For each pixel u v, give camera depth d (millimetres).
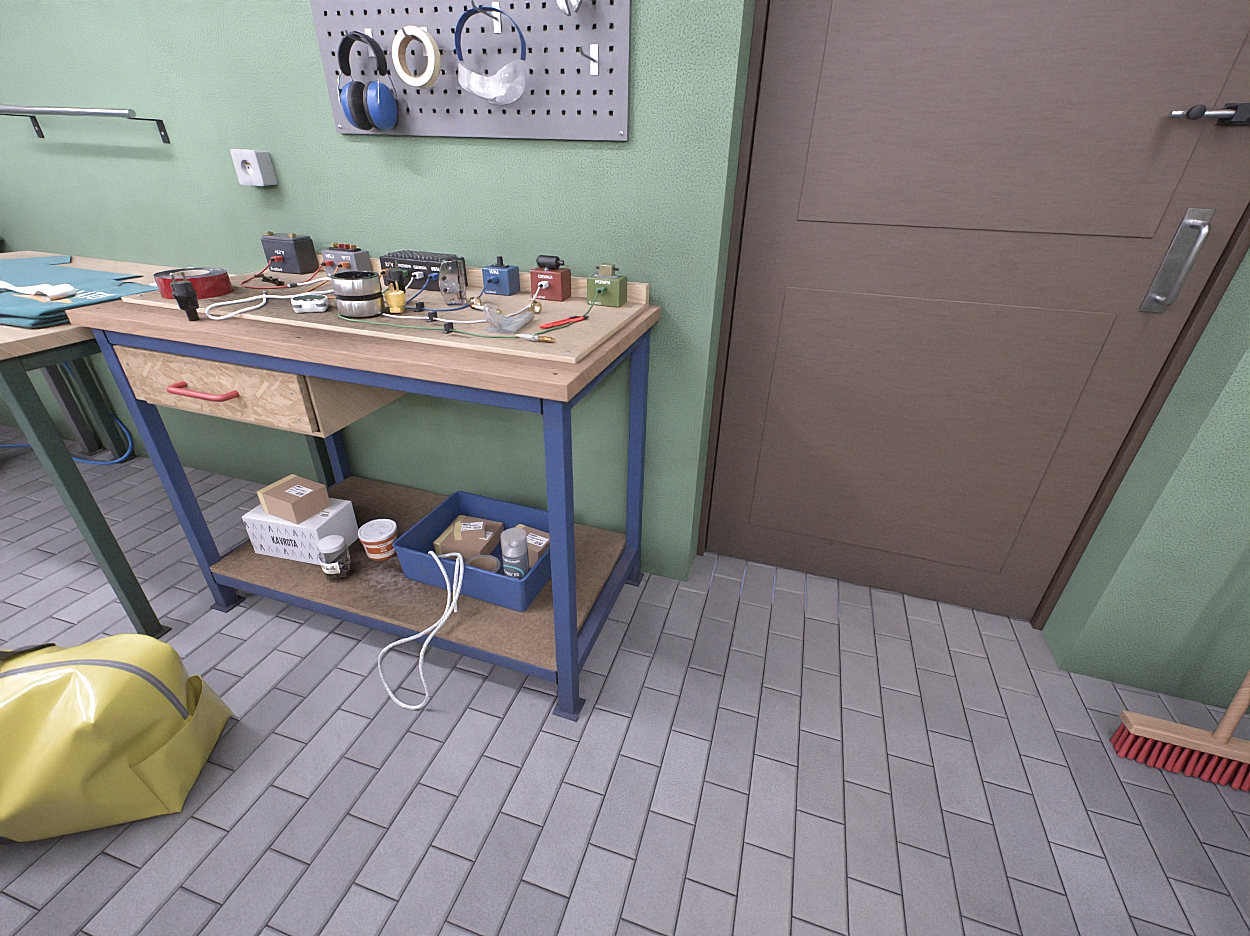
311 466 2139
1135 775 1290
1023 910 1053
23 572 1797
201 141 1628
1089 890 1086
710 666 1526
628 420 1612
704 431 1615
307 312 1230
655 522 1751
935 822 1185
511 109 1308
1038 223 1247
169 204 1770
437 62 1270
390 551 1635
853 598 1776
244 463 2257
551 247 1446
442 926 1012
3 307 1285
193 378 1240
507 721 1366
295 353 1085
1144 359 1305
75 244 1981
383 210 1548
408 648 1556
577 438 1696
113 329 1217
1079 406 1390
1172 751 1288
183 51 1517
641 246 1374
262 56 1454
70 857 1094
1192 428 1212
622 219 1359
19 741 1027
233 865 1085
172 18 1484
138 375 1294
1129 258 1230
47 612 1648
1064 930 1028
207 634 1585
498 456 1827
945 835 1167
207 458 2318
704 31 1140
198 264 1847
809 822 1177
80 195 1868
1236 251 1158
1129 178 1168
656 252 1369
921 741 1348
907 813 1200
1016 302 1330
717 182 1257
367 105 1326
